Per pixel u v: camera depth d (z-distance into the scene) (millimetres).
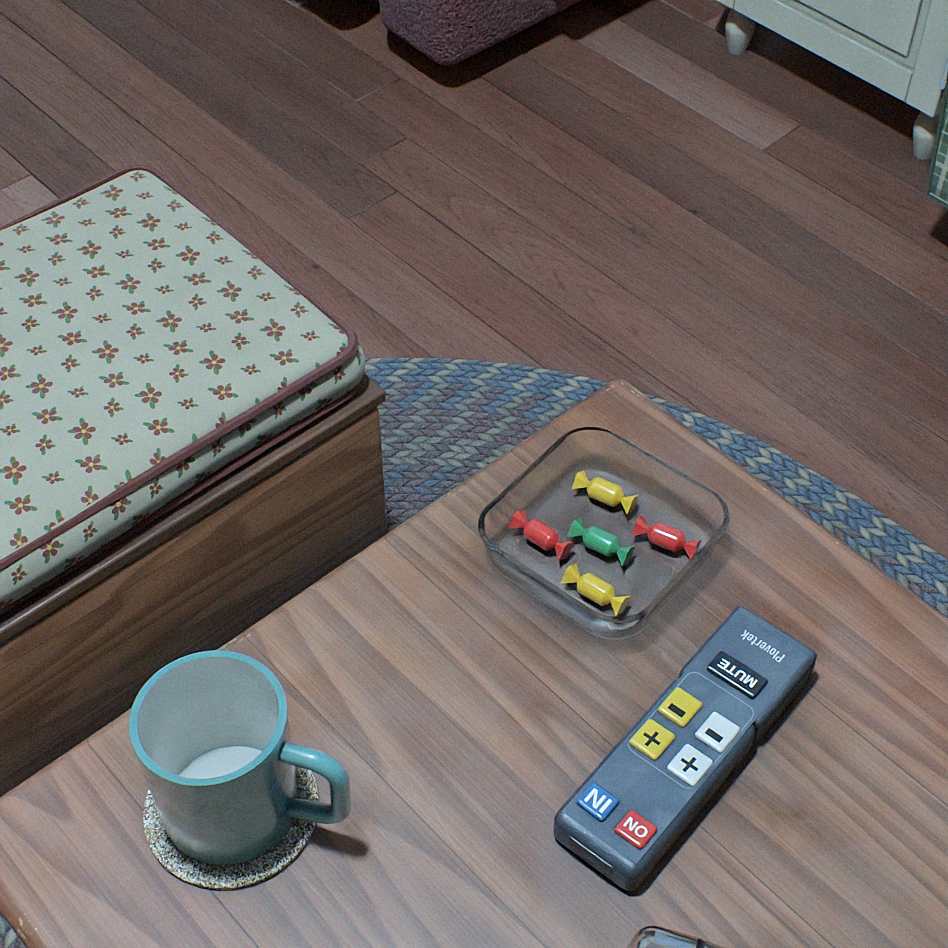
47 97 2072
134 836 842
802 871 828
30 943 804
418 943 801
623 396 1069
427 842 840
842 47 1935
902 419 1670
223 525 1207
